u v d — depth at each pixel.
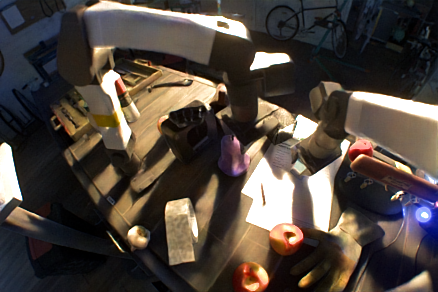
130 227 0.444
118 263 1.101
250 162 0.544
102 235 1.228
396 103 0.141
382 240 0.358
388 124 0.150
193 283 0.354
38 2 1.636
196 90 0.785
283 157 0.539
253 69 0.261
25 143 1.936
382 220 0.388
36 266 0.678
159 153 0.586
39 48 1.944
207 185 0.504
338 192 0.454
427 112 0.105
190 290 0.345
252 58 0.239
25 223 0.382
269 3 2.905
